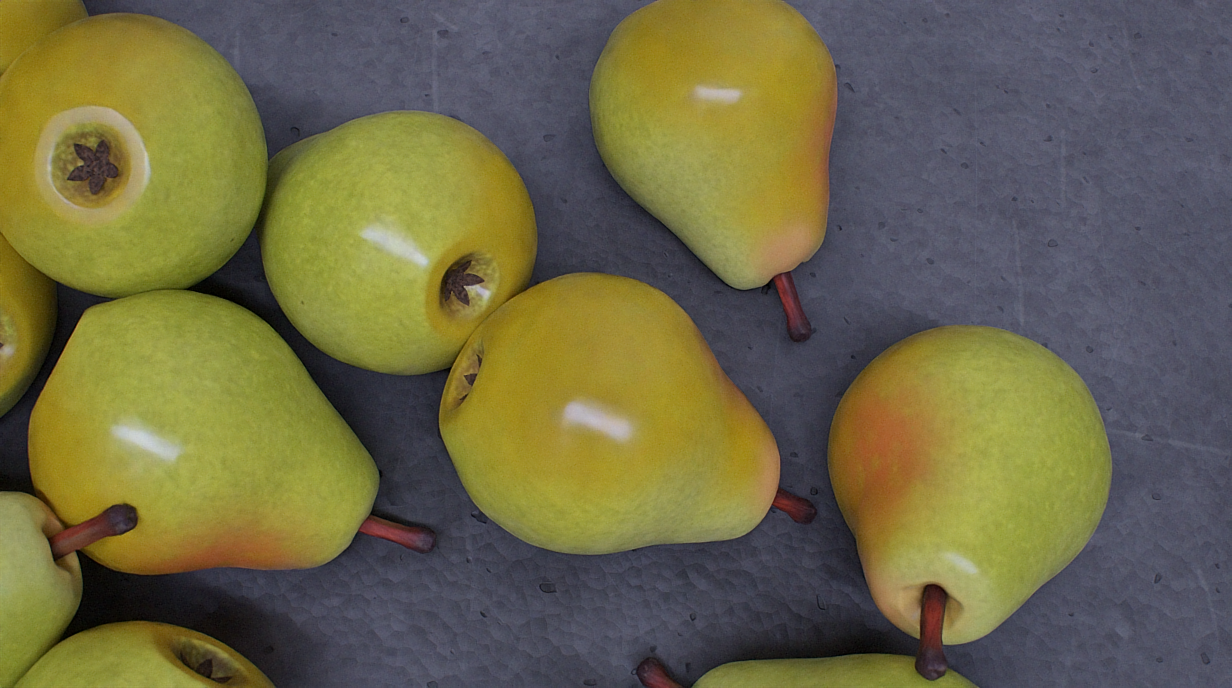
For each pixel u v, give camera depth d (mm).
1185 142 426
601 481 293
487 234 318
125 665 259
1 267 308
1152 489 369
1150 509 366
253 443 291
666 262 386
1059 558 302
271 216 323
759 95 336
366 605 334
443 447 354
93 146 287
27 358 318
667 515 308
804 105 343
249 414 291
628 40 348
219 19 411
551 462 293
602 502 296
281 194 322
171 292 304
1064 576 354
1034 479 294
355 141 317
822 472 361
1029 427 297
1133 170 419
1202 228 411
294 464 301
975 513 289
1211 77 441
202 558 299
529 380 295
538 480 295
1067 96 429
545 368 294
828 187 364
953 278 393
